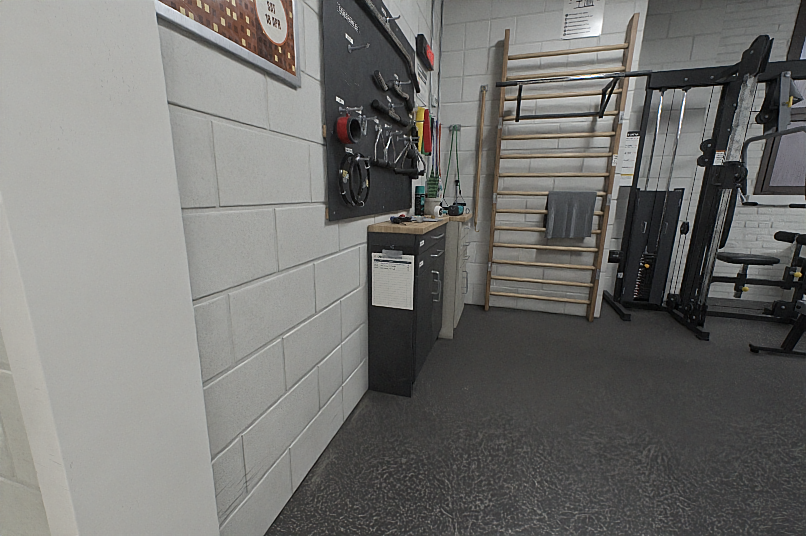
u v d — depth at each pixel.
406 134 2.141
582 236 2.802
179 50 0.687
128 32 0.503
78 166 0.457
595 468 1.369
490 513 1.170
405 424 1.606
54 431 0.458
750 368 2.186
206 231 0.780
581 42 2.665
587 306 2.997
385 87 1.646
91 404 0.494
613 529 1.124
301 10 1.061
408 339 1.746
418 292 1.701
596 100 2.711
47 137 0.425
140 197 0.536
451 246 2.399
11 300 0.426
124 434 0.542
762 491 1.282
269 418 1.058
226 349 0.867
